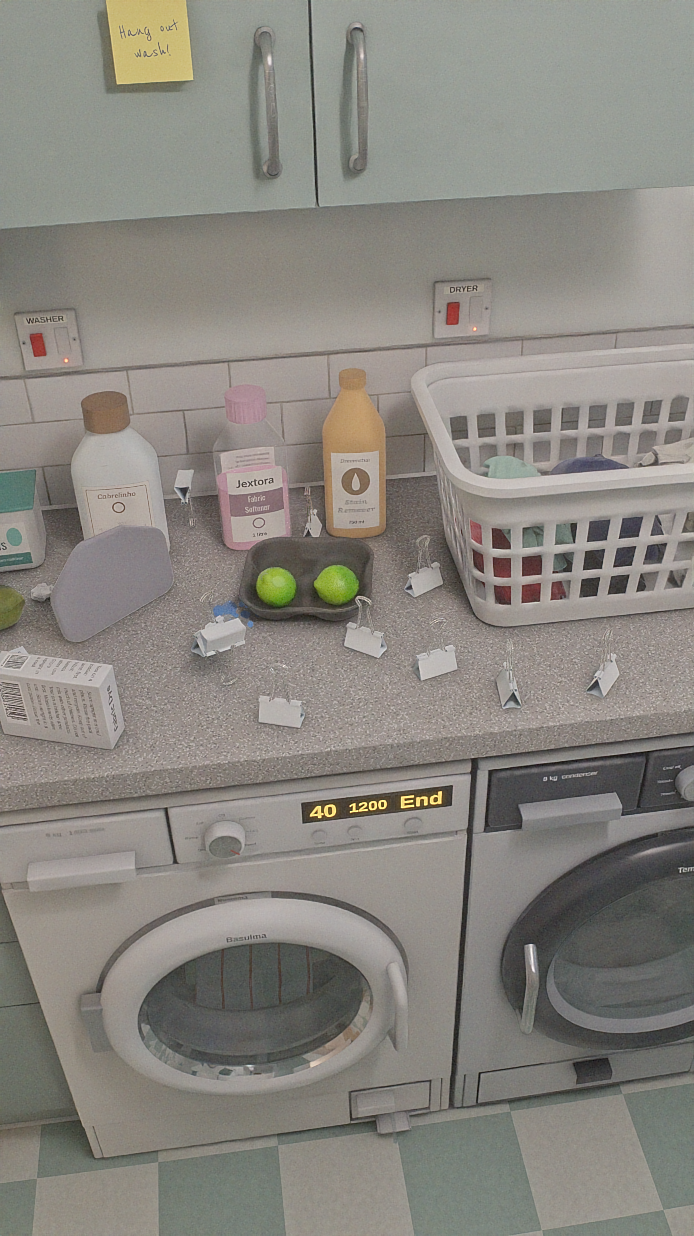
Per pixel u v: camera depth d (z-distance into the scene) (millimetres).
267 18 1071
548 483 1257
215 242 1514
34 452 1656
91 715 1243
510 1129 1818
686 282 1646
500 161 1187
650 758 1372
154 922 1442
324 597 1462
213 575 1556
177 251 1514
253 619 1471
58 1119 1838
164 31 1047
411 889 1463
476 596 1430
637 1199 1718
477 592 1503
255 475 1531
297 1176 1762
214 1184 1754
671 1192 1725
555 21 1109
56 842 1311
